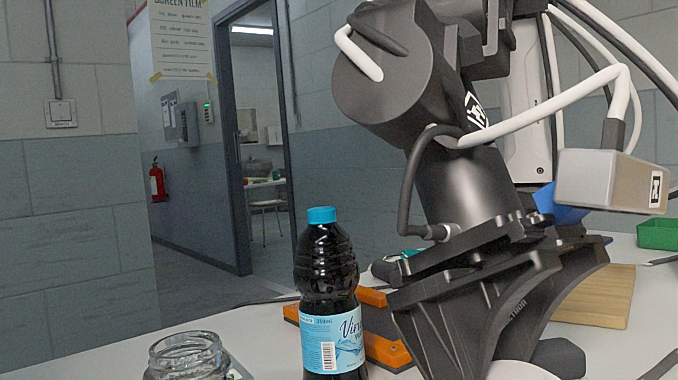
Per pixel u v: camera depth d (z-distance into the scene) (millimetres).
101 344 1527
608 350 459
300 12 2840
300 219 3129
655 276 663
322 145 2826
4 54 1348
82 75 1471
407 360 456
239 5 3424
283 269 4150
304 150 2989
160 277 4203
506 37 304
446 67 246
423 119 244
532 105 547
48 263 1432
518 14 499
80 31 1463
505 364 285
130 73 1555
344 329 395
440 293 257
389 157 2375
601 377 411
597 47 488
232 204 3954
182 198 4979
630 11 1429
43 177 1418
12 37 1358
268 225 6608
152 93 5385
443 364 274
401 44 238
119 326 1558
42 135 1412
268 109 7914
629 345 465
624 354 448
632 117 1464
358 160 2574
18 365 1391
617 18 1462
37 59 1397
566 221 251
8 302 1373
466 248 257
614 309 521
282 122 3138
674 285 620
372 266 765
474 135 254
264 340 557
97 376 493
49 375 503
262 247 5155
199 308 3270
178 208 5126
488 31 296
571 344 406
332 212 402
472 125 289
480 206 269
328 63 2681
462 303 266
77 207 1475
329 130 2751
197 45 1680
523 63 530
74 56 1456
